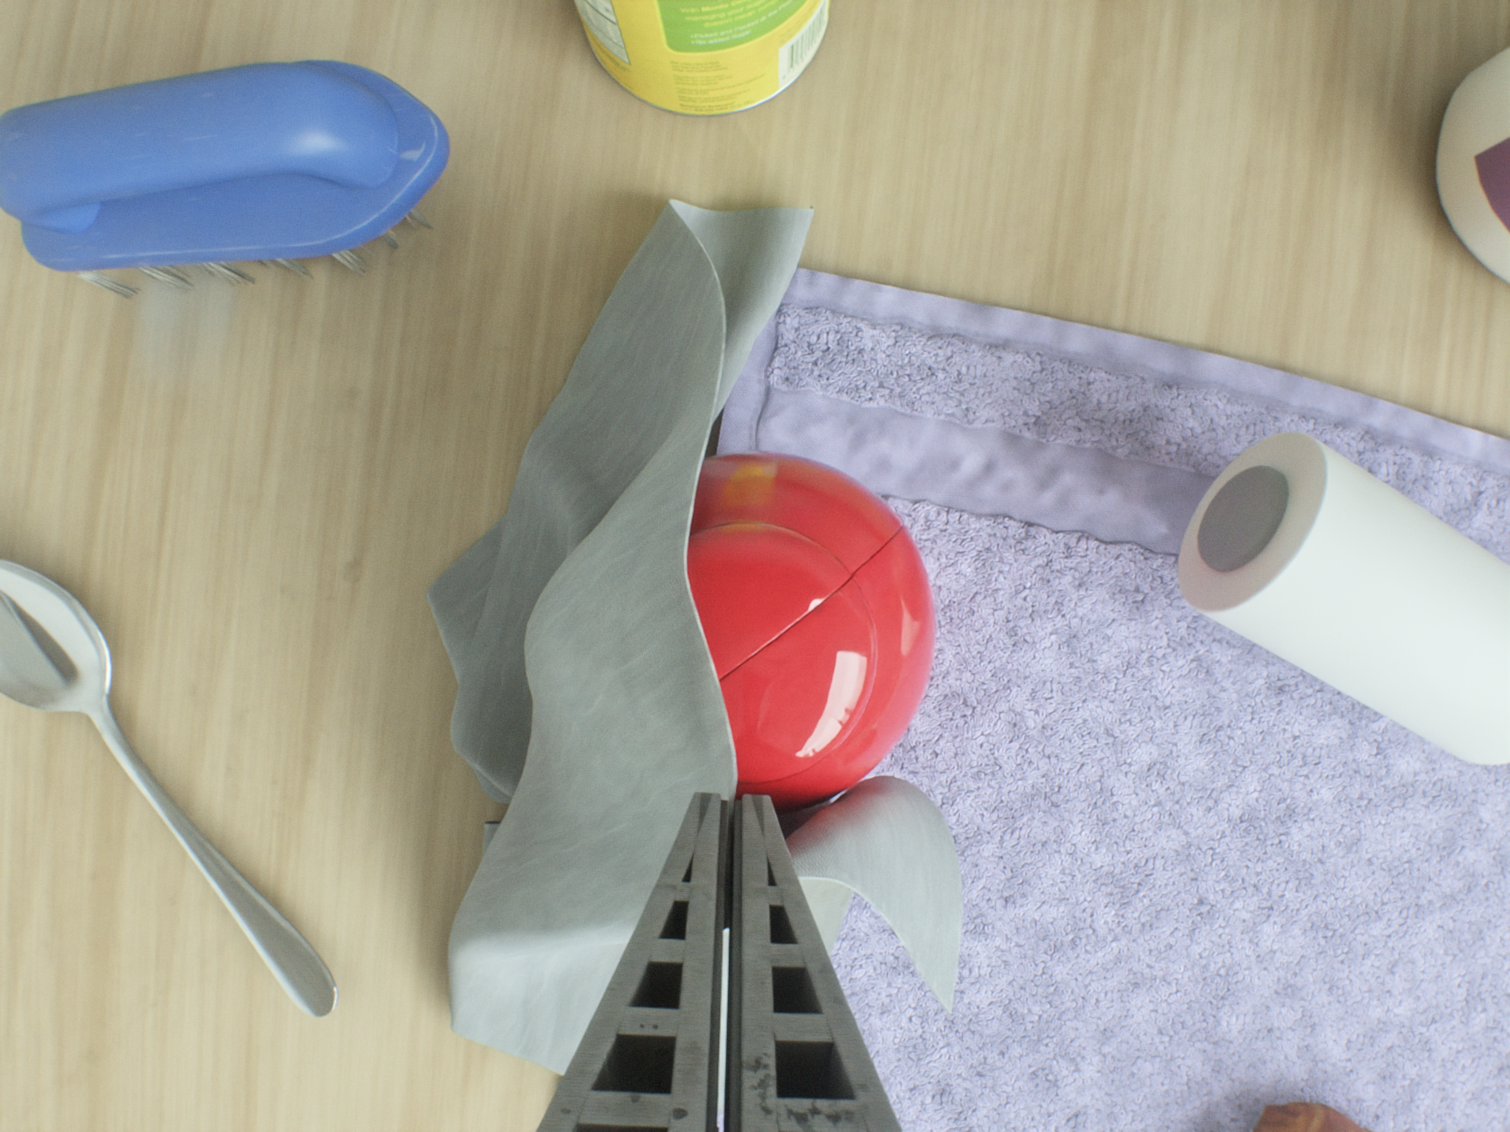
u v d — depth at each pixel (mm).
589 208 272
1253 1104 281
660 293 247
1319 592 211
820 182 270
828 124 269
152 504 278
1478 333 270
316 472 277
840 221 271
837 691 157
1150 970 278
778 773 160
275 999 286
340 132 215
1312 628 218
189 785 283
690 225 269
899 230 271
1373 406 268
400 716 281
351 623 279
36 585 267
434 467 276
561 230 272
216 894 285
